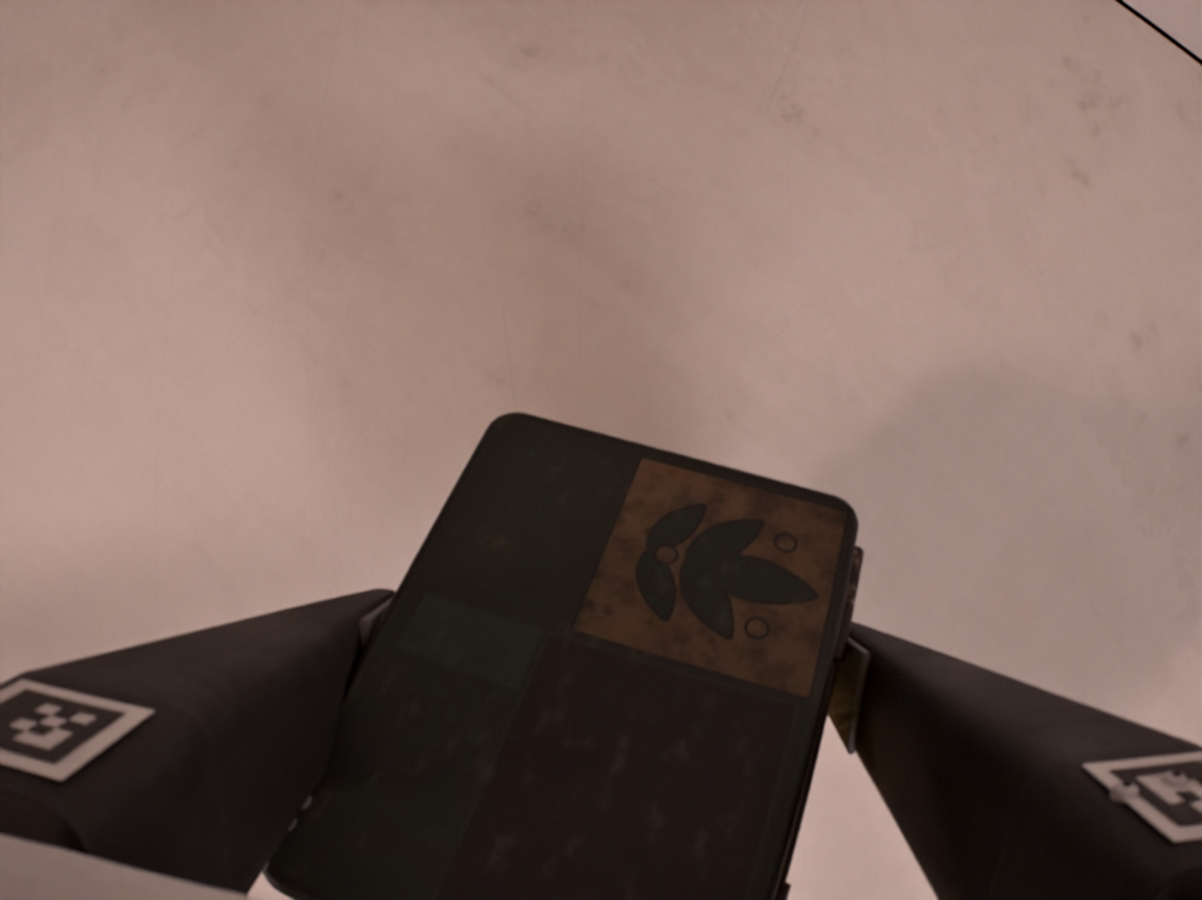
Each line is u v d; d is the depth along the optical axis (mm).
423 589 122
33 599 227
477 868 96
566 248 226
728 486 135
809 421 227
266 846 81
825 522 130
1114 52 226
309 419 227
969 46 226
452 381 227
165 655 83
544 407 227
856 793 229
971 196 227
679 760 106
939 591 228
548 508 132
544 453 139
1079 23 226
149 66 224
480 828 99
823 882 230
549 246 226
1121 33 226
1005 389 228
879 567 228
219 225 226
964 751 82
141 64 224
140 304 226
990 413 228
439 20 225
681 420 227
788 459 227
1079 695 229
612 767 105
